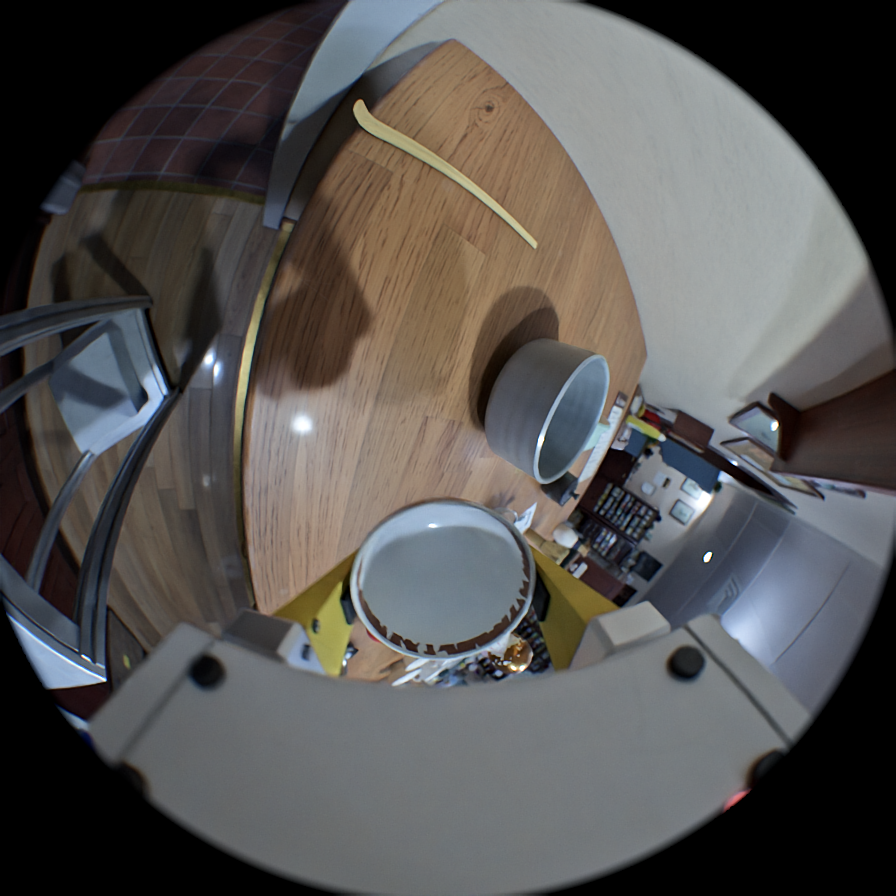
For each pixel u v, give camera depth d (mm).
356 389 156
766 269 92
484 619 85
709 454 2155
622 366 470
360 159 80
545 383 168
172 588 817
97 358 252
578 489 683
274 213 457
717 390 512
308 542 186
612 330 356
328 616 57
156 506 683
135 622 622
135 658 468
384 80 80
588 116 81
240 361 752
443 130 86
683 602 2318
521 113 91
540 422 167
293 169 252
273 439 135
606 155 122
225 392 761
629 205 180
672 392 862
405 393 180
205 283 533
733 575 1472
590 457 593
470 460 268
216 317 620
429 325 164
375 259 121
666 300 334
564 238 194
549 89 65
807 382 138
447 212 126
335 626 60
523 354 189
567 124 103
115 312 233
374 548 87
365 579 81
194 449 751
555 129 117
